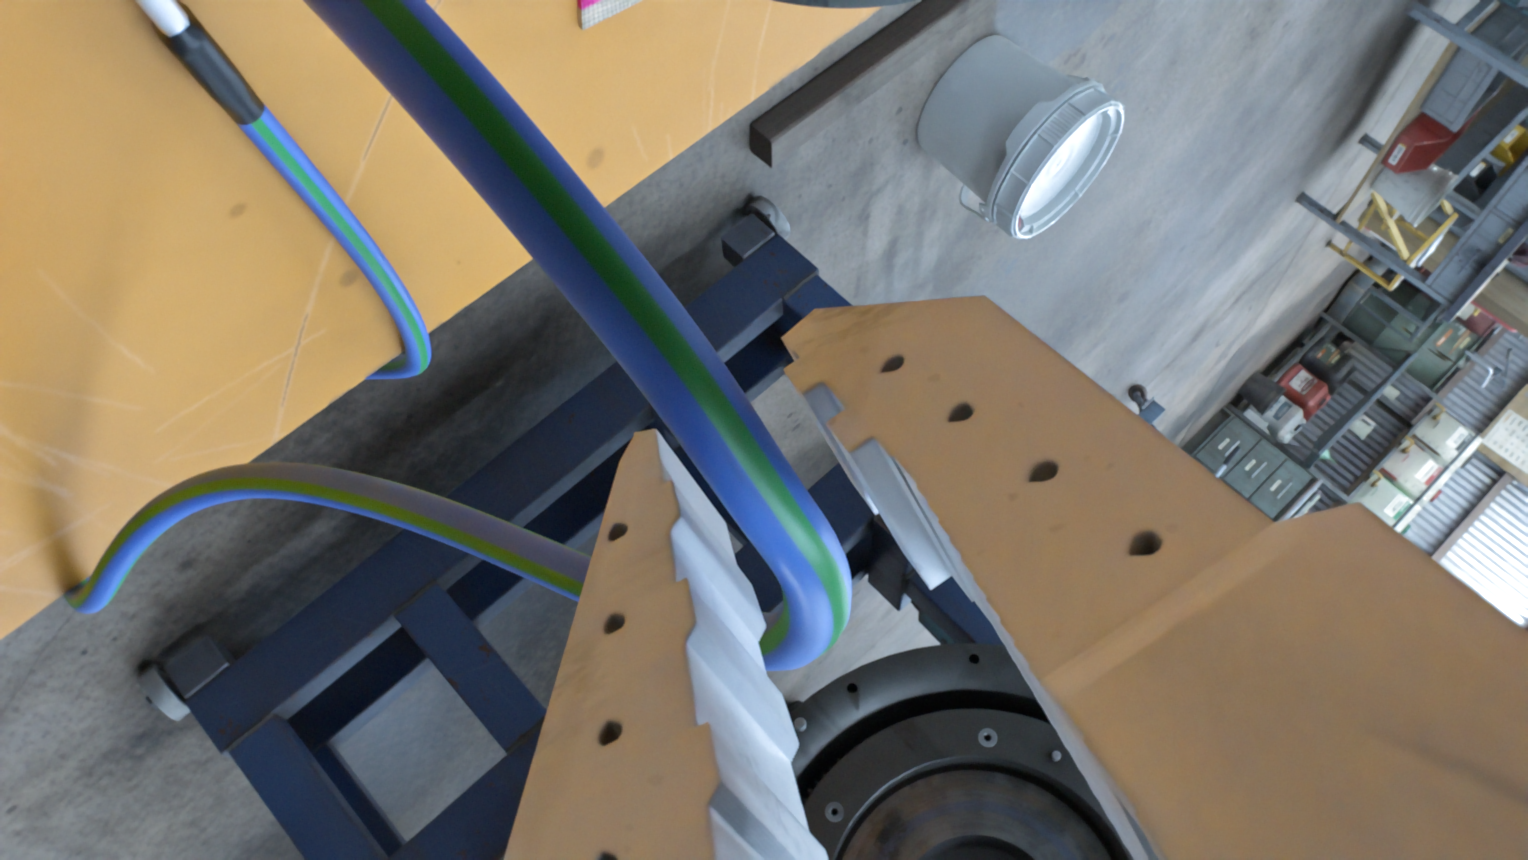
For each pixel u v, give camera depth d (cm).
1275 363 1005.0
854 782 136.1
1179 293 520.4
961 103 222.2
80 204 22.5
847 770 136.7
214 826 219.5
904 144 232.7
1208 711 5.4
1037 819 137.5
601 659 8.9
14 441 25.1
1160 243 434.7
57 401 25.2
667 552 9.4
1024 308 366.8
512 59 27.9
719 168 191.4
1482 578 950.4
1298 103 440.9
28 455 25.6
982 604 9.2
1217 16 312.4
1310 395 968.2
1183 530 7.2
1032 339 9.2
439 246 30.5
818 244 235.3
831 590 10.7
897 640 602.9
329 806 161.7
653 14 30.4
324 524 179.9
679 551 9.6
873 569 193.2
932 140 229.8
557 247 8.7
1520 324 724.7
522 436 185.4
